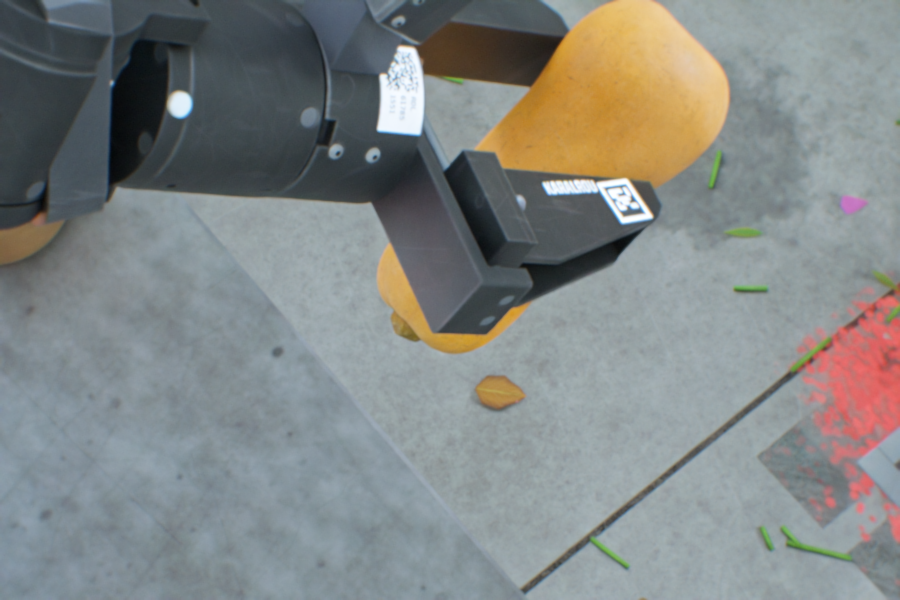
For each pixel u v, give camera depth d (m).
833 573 1.881
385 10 0.684
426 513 0.977
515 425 1.939
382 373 1.962
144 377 1.005
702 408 1.933
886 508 1.895
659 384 1.942
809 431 1.921
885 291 1.956
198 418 0.998
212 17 0.692
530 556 1.902
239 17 0.699
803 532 1.894
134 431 0.998
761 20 2.044
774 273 1.967
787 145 2.004
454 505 1.920
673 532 1.901
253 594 0.971
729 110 2.018
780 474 1.911
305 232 2.008
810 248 1.972
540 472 1.925
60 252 1.027
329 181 0.729
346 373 1.964
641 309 1.965
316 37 0.717
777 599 1.877
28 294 1.021
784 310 1.956
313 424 0.993
